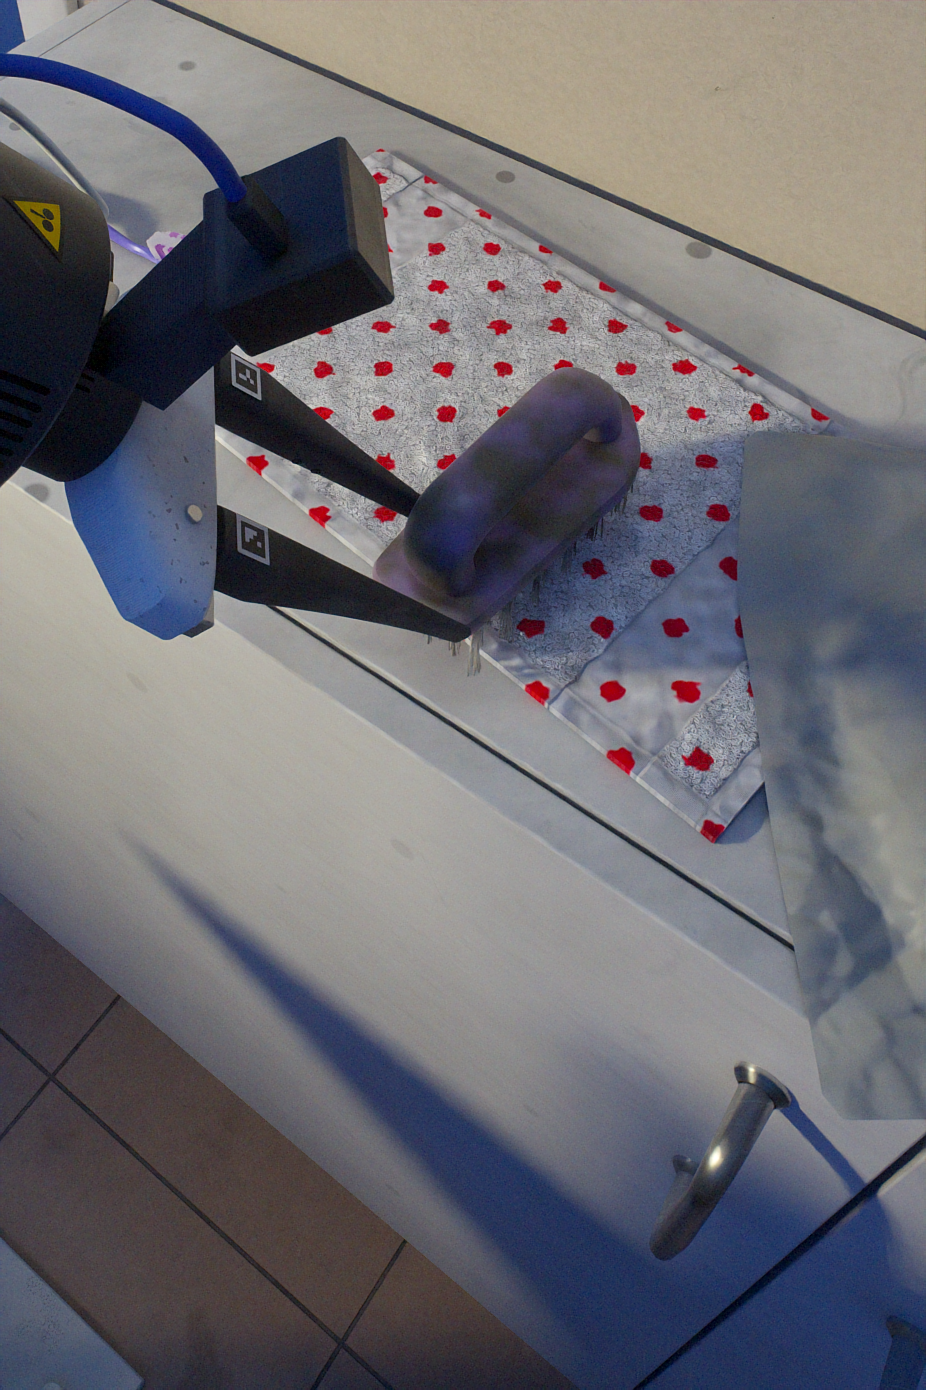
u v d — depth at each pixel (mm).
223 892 766
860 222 633
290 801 603
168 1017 1108
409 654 517
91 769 781
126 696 657
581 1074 586
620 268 668
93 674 668
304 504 562
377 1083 815
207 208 347
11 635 715
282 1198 1154
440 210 692
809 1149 487
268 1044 936
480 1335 1088
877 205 622
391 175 712
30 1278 1104
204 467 387
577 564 541
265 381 440
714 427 591
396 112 757
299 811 604
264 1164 1171
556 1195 724
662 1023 499
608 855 465
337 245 318
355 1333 1089
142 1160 1173
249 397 430
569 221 692
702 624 522
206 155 302
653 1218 645
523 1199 770
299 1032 858
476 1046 652
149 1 835
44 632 676
